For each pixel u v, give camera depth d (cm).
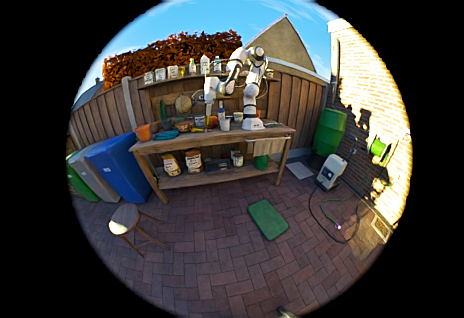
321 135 137.0
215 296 35.0
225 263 59.5
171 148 76.5
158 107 99.9
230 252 68.3
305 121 163.0
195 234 80.2
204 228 86.8
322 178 123.1
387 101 46.3
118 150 64.3
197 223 90.7
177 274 45.2
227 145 150.8
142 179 102.0
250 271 53.6
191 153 109.4
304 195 118.9
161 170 142.1
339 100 122.9
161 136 78.5
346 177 132.1
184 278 43.8
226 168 125.9
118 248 43.0
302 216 93.9
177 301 25.6
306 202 109.1
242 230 86.7
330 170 109.4
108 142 58.7
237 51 53.6
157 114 103.6
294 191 126.4
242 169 125.7
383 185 62.1
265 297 34.0
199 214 100.1
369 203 81.4
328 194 114.3
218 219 96.6
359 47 46.5
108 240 43.4
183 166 129.3
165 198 104.6
